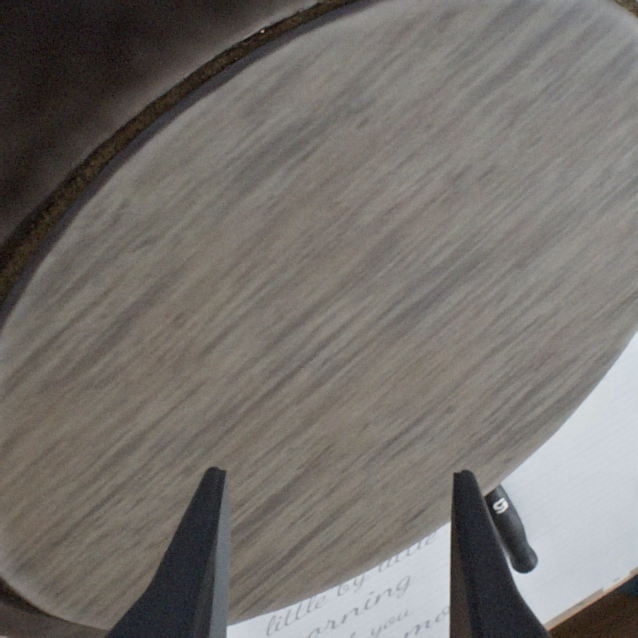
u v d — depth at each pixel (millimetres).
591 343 294
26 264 205
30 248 203
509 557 631
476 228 248
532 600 693
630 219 271
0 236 200
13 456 226
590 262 274
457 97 224
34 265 203
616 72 239
